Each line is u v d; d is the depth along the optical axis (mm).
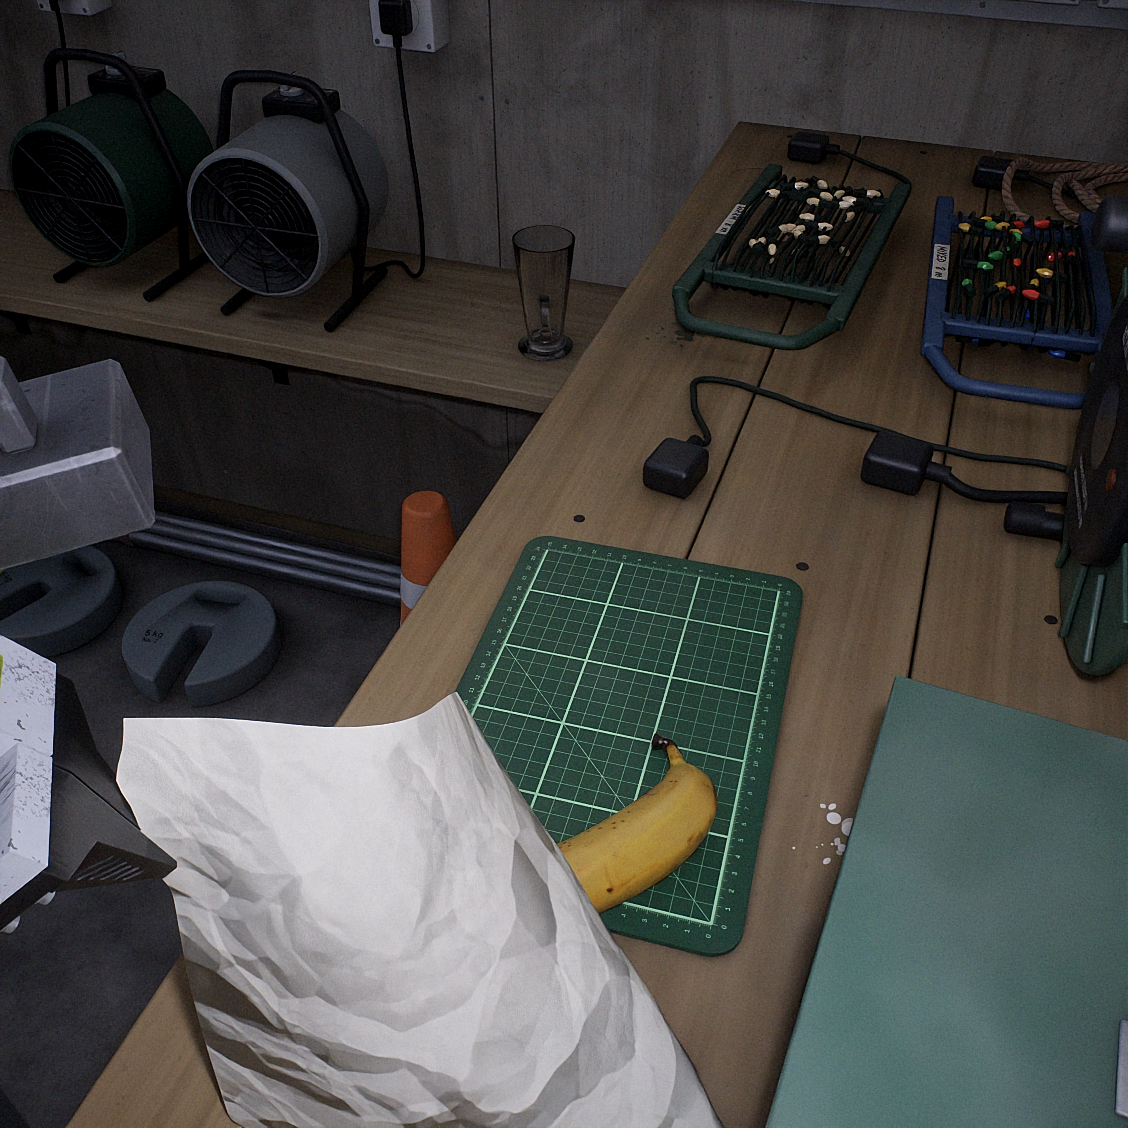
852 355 925
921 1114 295
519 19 1366
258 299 1514
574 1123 409
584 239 1518
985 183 1185
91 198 1560
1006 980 323
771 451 820
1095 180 1184
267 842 343
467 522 1921
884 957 329
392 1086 385
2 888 287
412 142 1515
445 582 710
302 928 349
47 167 1508
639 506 770
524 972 389
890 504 771
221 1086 436
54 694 333
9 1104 522
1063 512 764
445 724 379
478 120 1464
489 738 607
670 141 1396
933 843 359
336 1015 368
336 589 1995
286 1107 422
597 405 868
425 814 358
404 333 1442
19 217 1721
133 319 1475
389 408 1821
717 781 585
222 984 387
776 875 545
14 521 243
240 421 1954
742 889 535
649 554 725
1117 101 1206
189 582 2034
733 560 726
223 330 1449
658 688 635
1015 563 723
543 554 725
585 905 438
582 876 500
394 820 349
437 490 1898
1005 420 851
